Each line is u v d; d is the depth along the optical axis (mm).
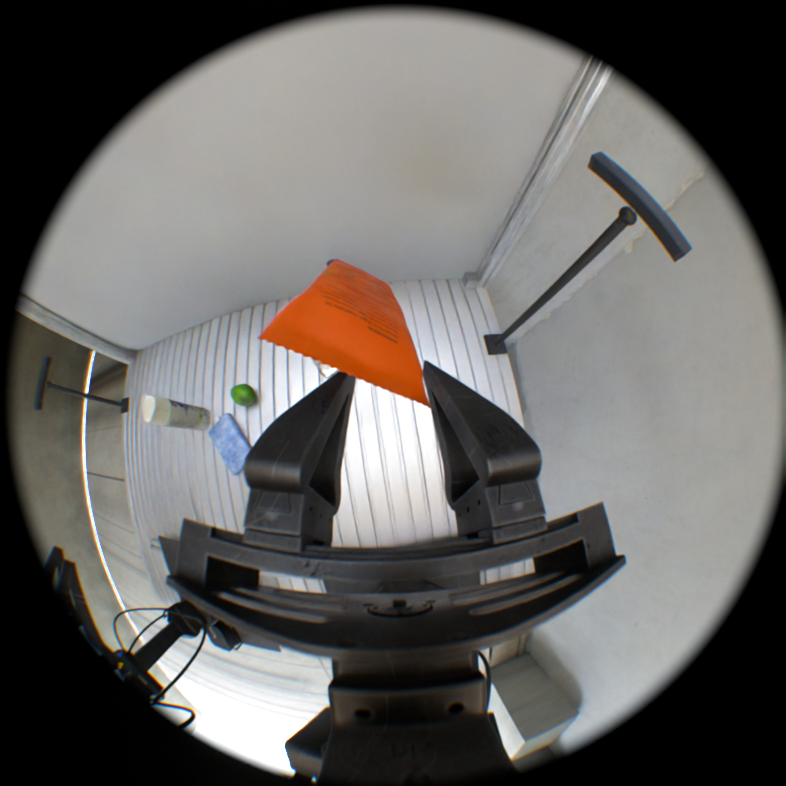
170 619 172
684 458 344
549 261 634
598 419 801
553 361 1088
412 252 499
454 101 131
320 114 139
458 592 67
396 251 489
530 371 1322
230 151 144
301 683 873
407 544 477
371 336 98
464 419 74
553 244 544
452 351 581
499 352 572
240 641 315
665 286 350
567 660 546
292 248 410
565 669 508
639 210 103
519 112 128
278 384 531
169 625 153
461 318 597
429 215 385
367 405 535
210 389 514
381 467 510
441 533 486
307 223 355
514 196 321
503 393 563
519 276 739
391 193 322
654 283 392
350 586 405
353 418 527
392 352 103
